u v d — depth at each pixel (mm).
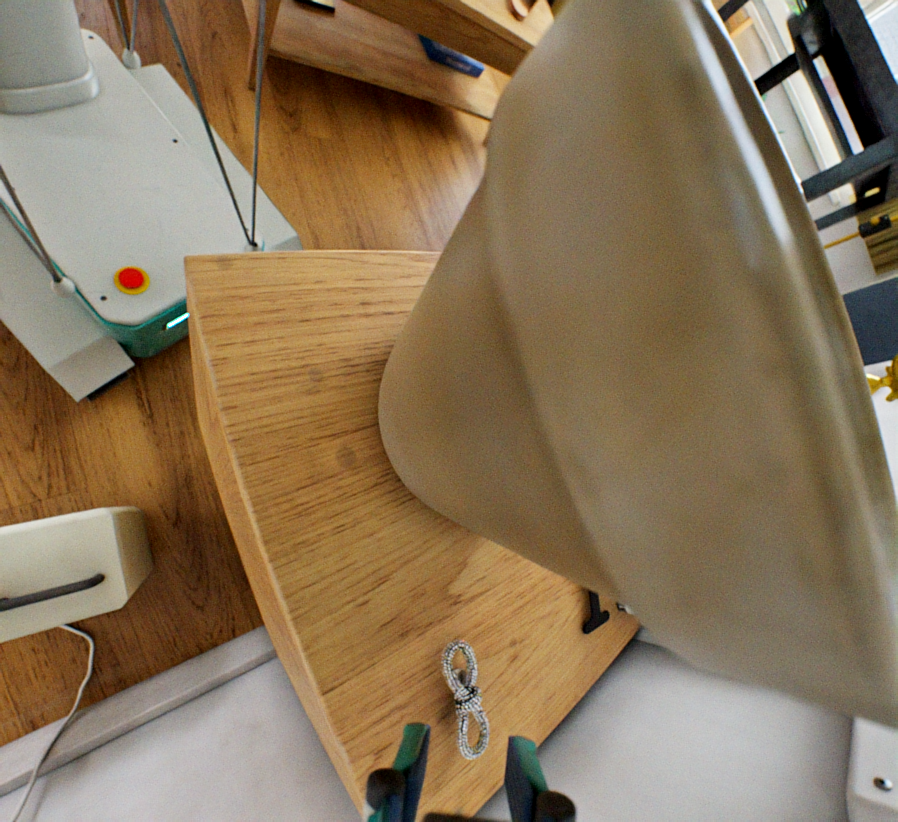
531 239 64
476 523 160
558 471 72
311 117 968
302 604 193
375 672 207
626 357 53
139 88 527
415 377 151
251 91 875
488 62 1007
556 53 61
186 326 611
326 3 896
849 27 702
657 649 347
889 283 982
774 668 59
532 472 93
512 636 267
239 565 693
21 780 374
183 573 635
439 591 241
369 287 253
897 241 1310
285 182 890
